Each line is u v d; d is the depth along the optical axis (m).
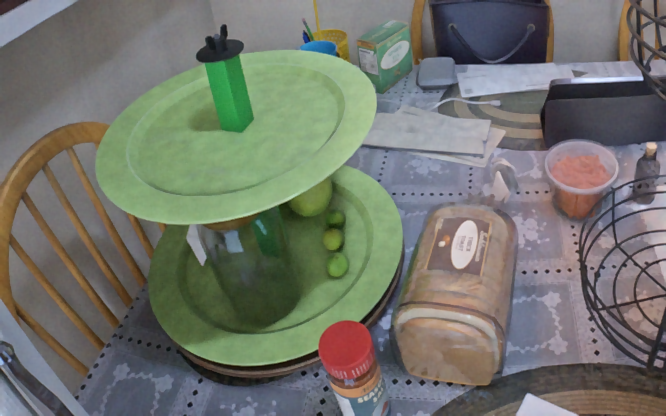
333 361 0.374
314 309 0.524
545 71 1.138
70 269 0.552
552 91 0.826
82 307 0.806
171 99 0.579
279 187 0.429
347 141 0.498
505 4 1.329
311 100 0.594
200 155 0.484
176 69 1.340
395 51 1.102
